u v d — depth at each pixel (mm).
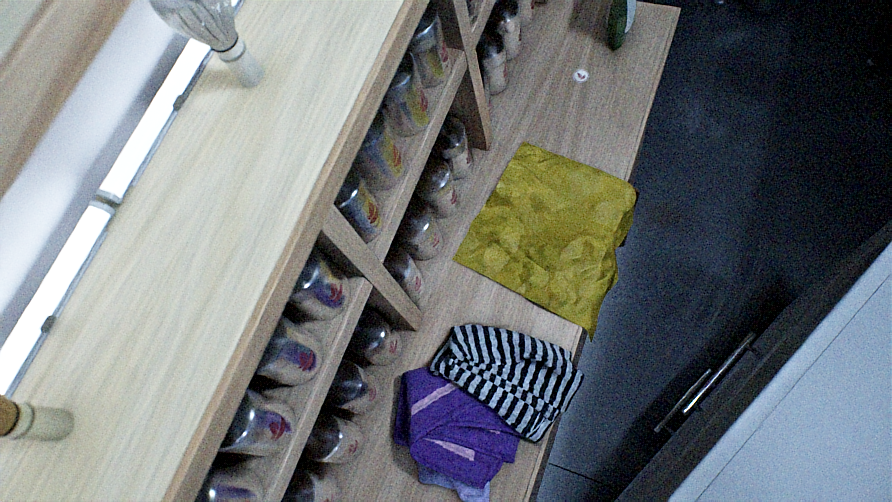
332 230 618
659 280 1654
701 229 1685
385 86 530
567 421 1562
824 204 1645
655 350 1586
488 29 1085
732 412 944
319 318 710
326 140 493
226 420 439
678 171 1764
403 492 888
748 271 1617
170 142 525
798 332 1006
